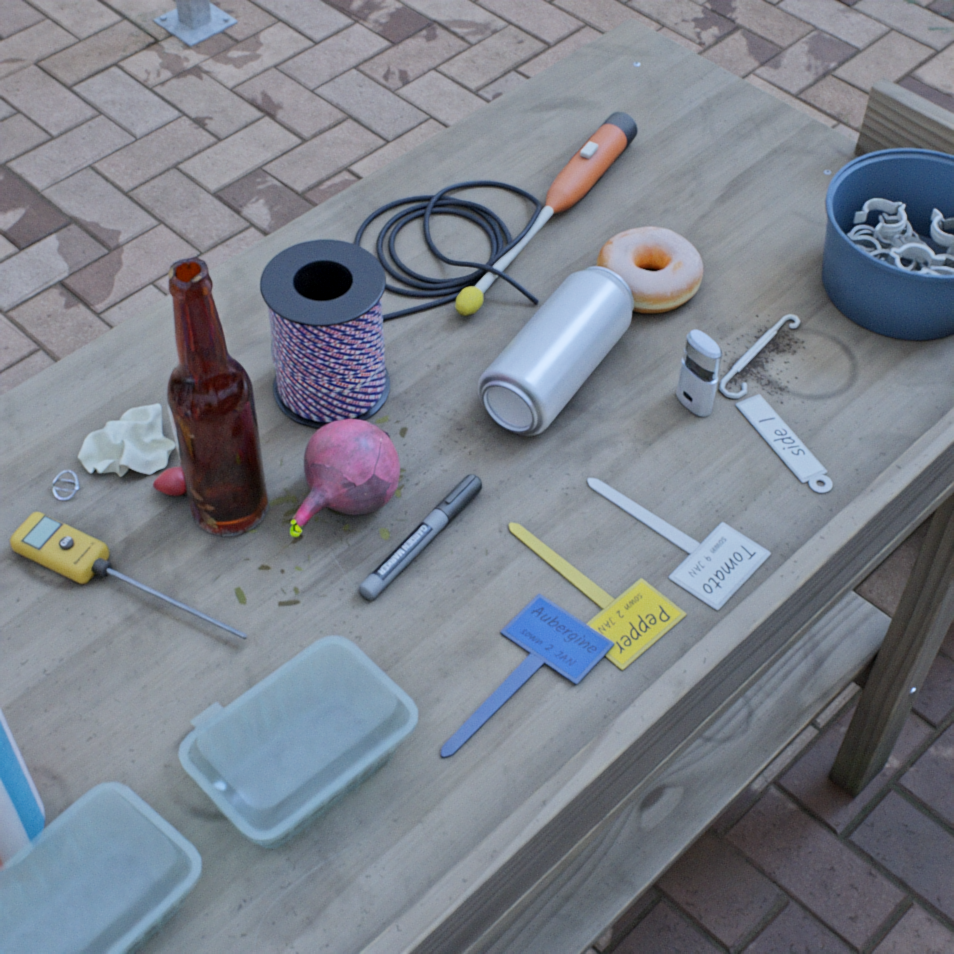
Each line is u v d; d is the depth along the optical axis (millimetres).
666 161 1426
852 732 1851
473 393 1230
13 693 1041
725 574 1114
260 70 2918
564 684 1053
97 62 2923
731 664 1000
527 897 960
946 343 1276
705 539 1135
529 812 902
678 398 1227
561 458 1187
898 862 1880
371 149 2770
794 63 2961
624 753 935
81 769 1005
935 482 1131
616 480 1173
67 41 2967
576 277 1230
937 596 1592
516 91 1493
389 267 1318
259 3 3063
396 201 1374
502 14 3051
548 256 1338
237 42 2980
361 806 991
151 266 2553
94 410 1211
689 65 1525
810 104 2880
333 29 3008
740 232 1363
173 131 2791
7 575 1105
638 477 1176
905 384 1245
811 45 3000
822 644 1749
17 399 1217
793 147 1443
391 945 848
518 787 1002
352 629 1080
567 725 1032
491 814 989
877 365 1258
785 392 1237
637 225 1367
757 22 3049
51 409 1211
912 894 1856
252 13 3040
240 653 1065
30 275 2534
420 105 2854
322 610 1090
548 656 1063
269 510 1148
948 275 1204
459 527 1141
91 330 2455
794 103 2877
